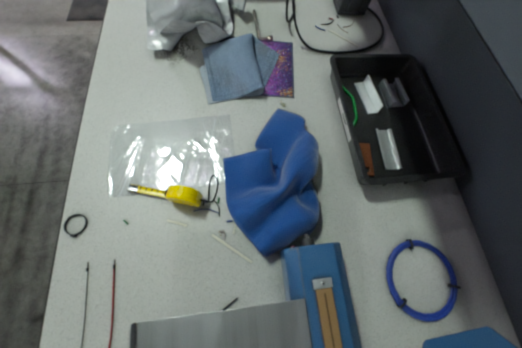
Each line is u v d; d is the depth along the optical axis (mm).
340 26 604
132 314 333
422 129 496
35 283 1091
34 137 1359
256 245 358
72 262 350
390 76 549
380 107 487
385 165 450
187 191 357
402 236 413
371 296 372
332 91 520
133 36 527
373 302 369
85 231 368
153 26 509
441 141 455
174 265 363
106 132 434
